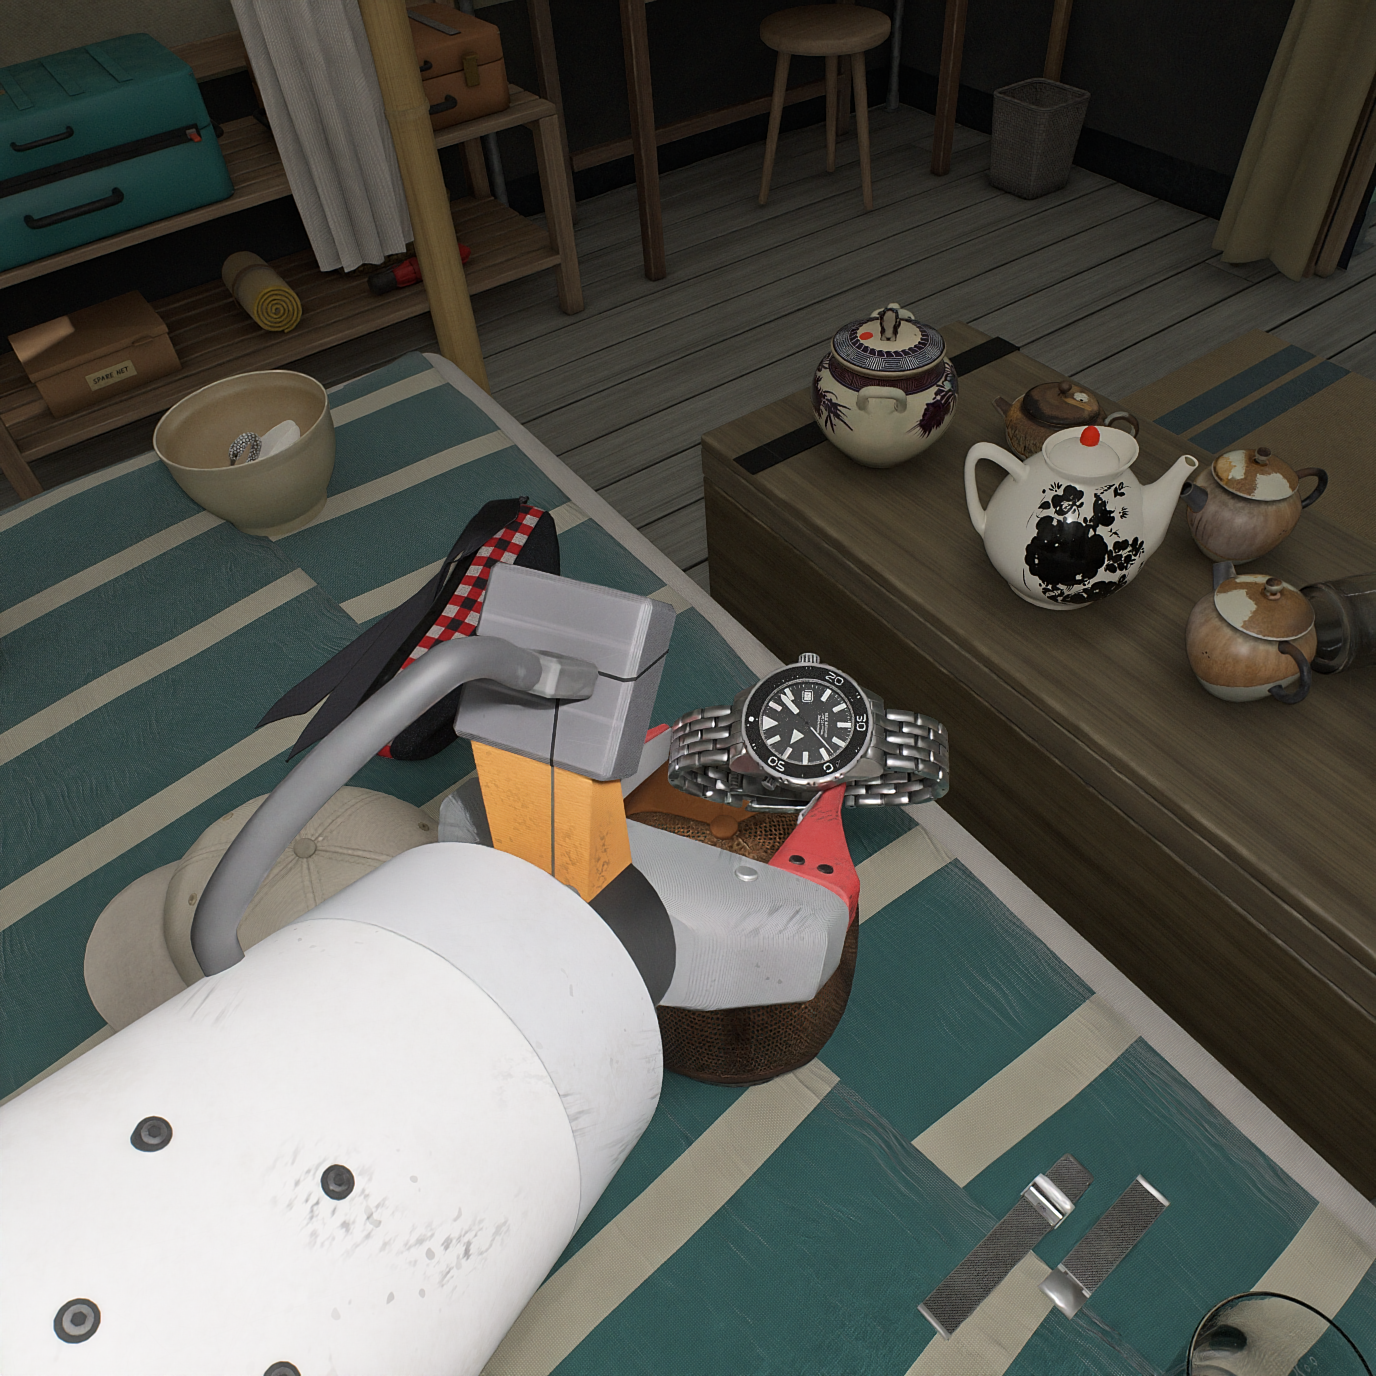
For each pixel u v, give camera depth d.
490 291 2.513
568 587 0.198
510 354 2.298
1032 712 0.961
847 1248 0.538
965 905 0.675
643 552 0.943
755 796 0.378
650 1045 0.196
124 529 1.006
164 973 0.641
